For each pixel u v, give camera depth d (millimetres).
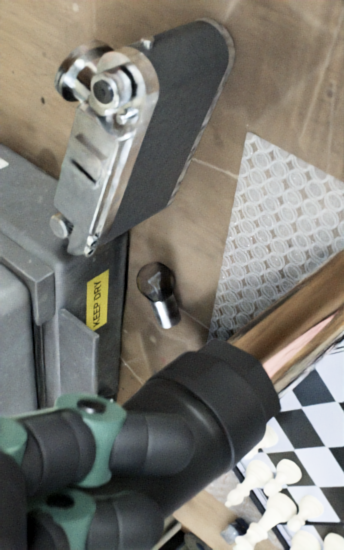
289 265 392
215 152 389
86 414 123
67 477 116
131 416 128
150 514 129
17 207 461
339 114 324
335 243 363
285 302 228
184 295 470
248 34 336
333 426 388
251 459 458
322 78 321
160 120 337
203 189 409
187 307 474
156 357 529
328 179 346
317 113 332
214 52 334
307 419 400
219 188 400
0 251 433
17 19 448
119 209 381
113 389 563
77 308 461
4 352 427
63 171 369
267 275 408
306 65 323
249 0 326
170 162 383
